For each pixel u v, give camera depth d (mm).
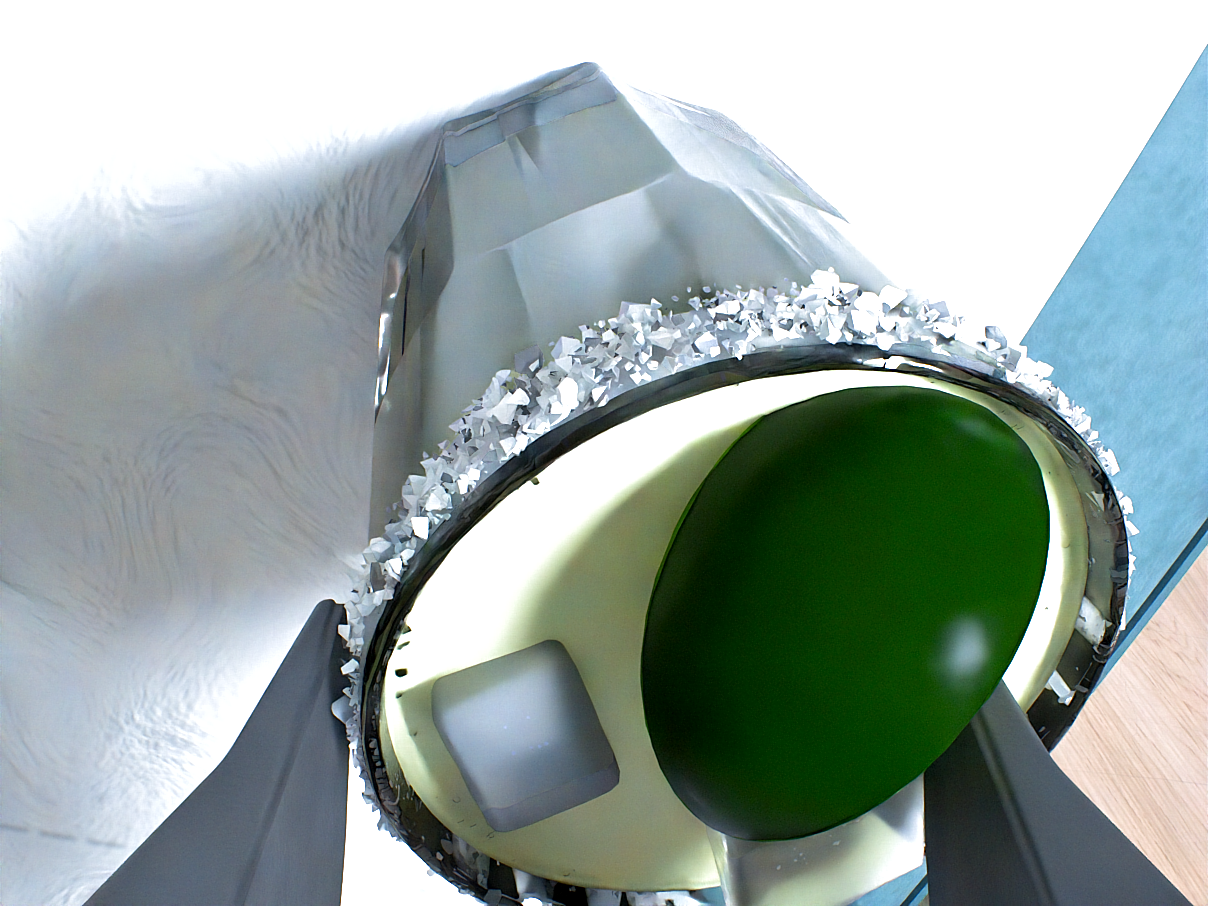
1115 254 268
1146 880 129
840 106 238
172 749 289
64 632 266
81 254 223
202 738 289
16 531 251
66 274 225
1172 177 260
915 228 255
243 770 141
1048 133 249
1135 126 252
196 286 231
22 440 240
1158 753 535
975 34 235
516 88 224
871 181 247
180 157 218
